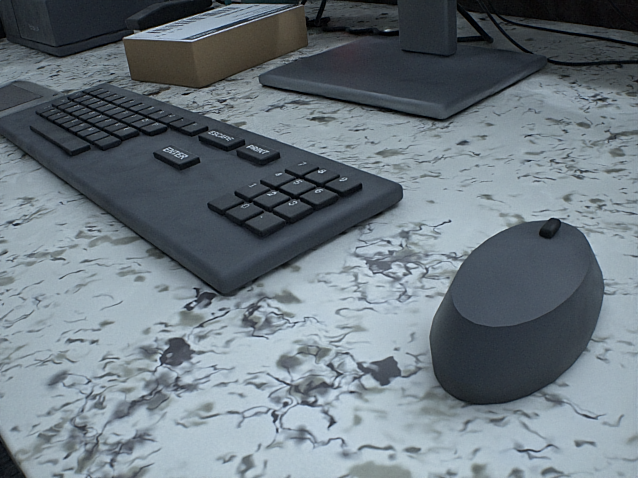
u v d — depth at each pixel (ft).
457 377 0.745
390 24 2.695
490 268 0.815
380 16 2.872
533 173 1.294
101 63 2.662
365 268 1.049
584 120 1.526
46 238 1.265
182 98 2.027
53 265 1.164
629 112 1.550
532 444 0.696
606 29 2.338
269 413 0.784
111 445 0.759
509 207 1.179
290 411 0.784
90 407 0.821
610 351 0.812
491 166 1.342
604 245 1.033
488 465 0.679
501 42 2.262
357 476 0.687
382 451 0.714
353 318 0.936
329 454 0.718
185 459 0.730
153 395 0.832
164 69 2.167
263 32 2.264
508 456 0.686
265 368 0.859
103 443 0.762
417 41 2.019
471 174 1.317
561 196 1.196
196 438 0.758
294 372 0.846
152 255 1.158
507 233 0.901
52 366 0.903
